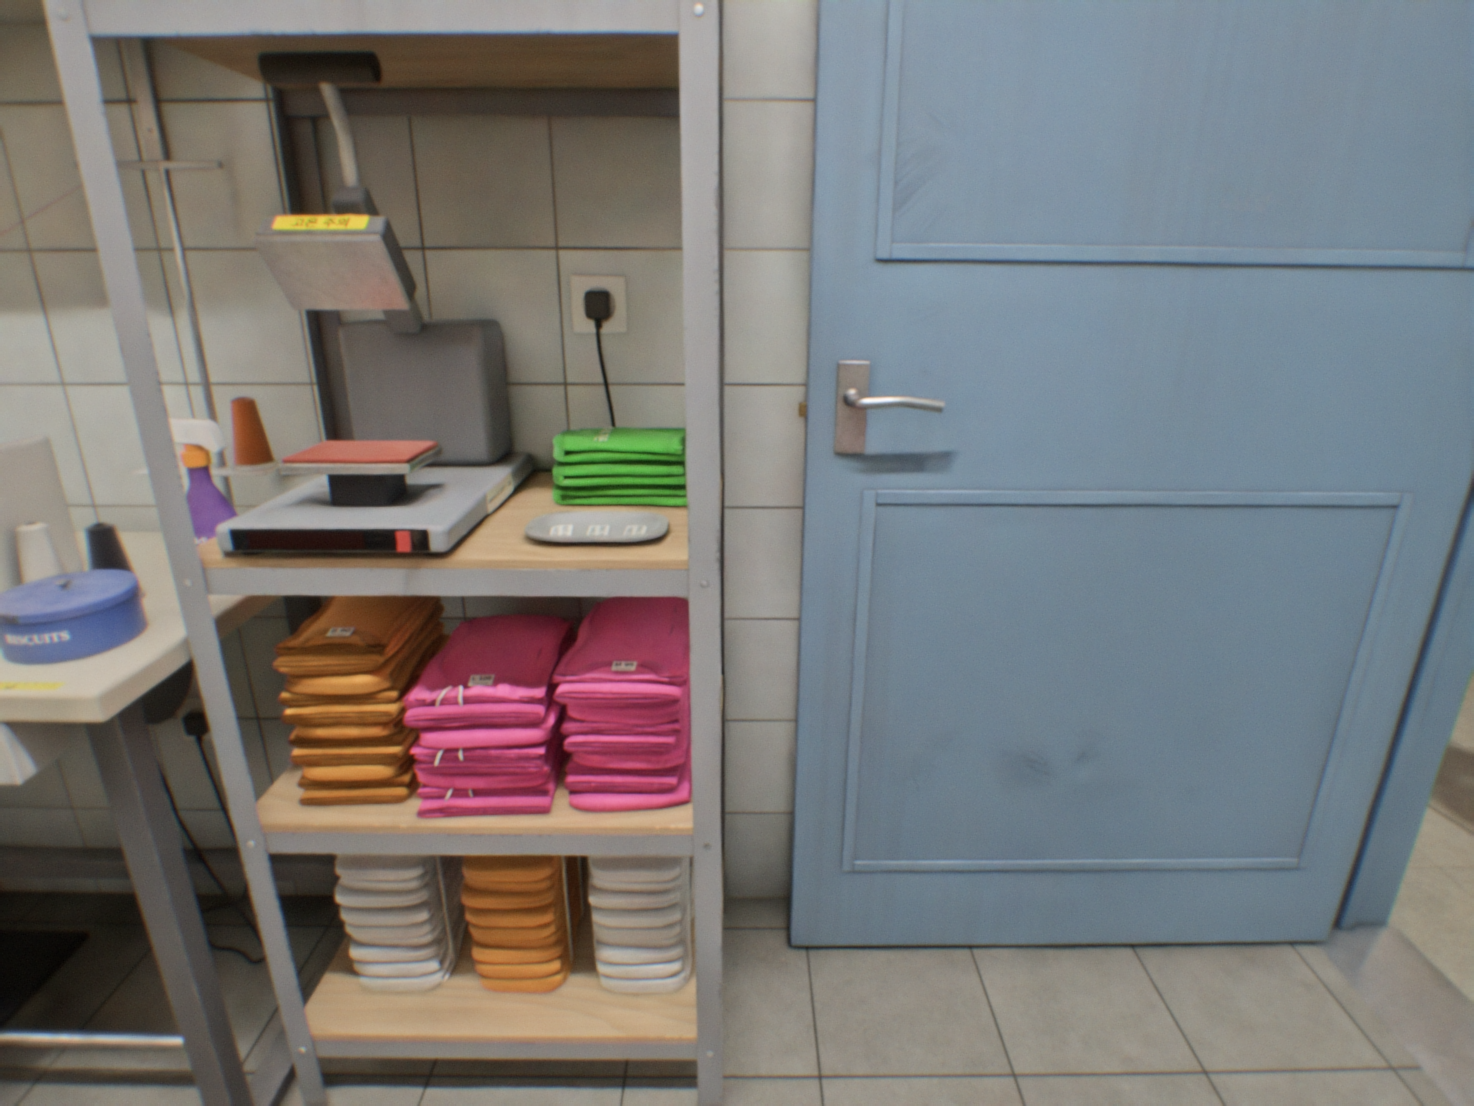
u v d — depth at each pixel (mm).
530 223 1181
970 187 1043
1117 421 1144
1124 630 1249
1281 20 981
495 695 1000
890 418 1141
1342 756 1327
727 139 1146
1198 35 986
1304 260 1069
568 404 1267
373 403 1121
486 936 1166
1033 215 1054
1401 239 1064
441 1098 1185
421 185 1163
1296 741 1316
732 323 1229
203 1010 1008
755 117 1137
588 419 1275
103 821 1519
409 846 1024
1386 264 1071
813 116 1137
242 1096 1086
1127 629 1248
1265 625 1247
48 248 1187
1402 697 1292
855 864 1385
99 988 1358
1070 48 991
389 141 1144
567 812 1042
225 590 909
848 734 1307
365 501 950
